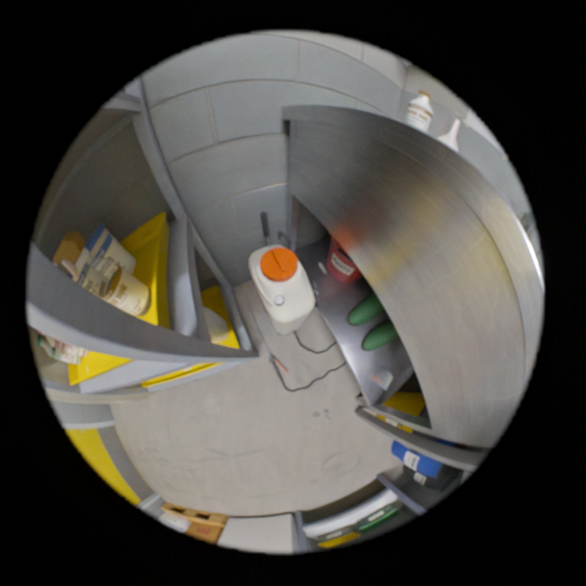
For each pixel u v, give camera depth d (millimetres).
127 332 74
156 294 197
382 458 423
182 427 534
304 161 291
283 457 506
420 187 106
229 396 672
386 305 267
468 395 67
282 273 457
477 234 56
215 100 121
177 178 278
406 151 86
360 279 764
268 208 559
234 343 689
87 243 118
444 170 57
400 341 615
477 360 68
